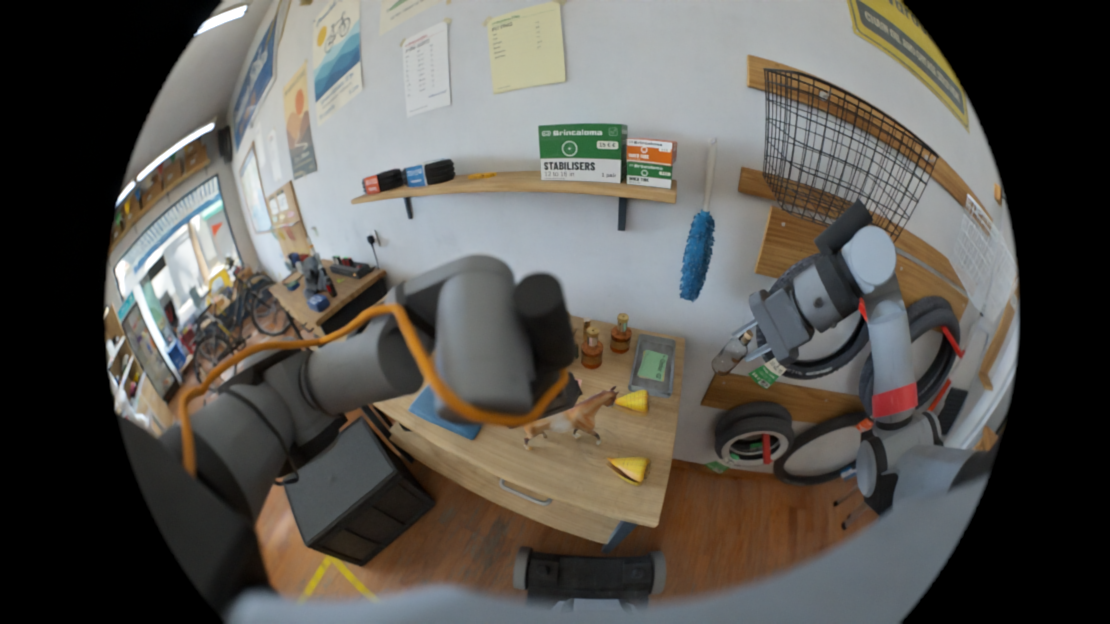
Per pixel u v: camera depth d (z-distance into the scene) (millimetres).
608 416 613
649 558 766
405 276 1191
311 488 712
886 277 156
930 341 364
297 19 418
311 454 189
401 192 686
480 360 162
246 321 2516
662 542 941
